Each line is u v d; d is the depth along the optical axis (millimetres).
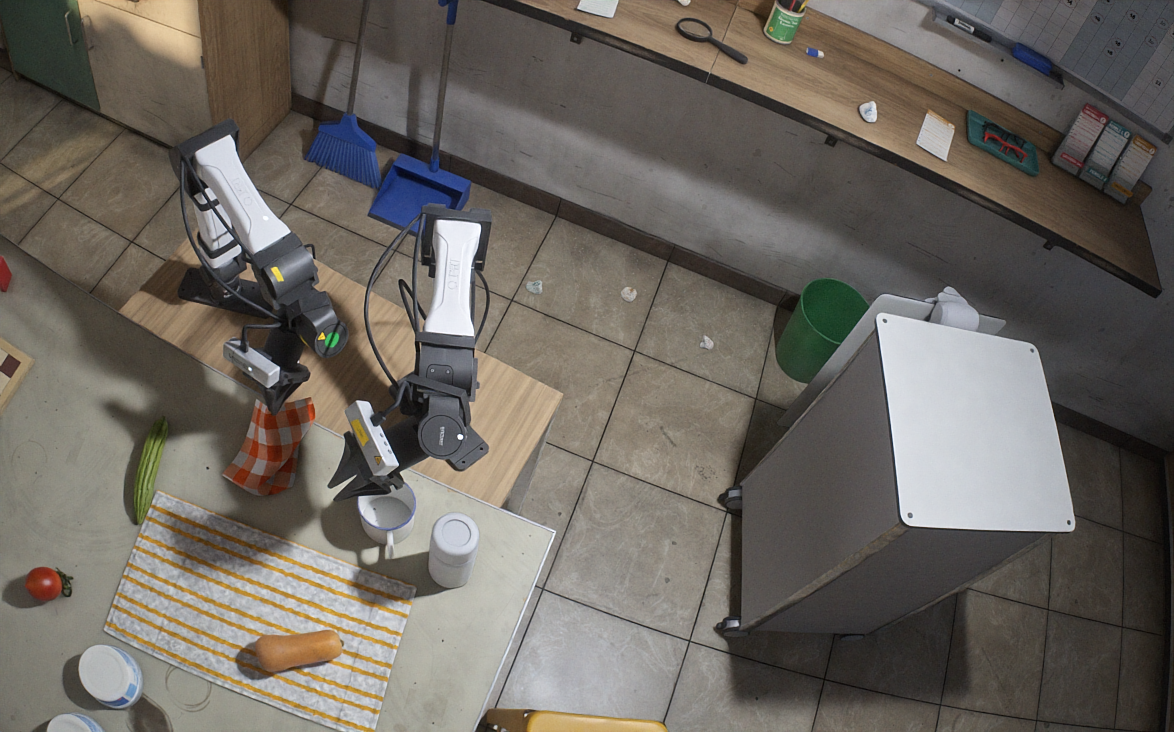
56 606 876
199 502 1073
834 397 1623
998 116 1856
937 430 1330
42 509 965
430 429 881
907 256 2305
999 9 1658
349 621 1022
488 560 1146
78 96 2366
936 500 1231
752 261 2528
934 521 1203
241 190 1009
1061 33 1631
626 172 2434
